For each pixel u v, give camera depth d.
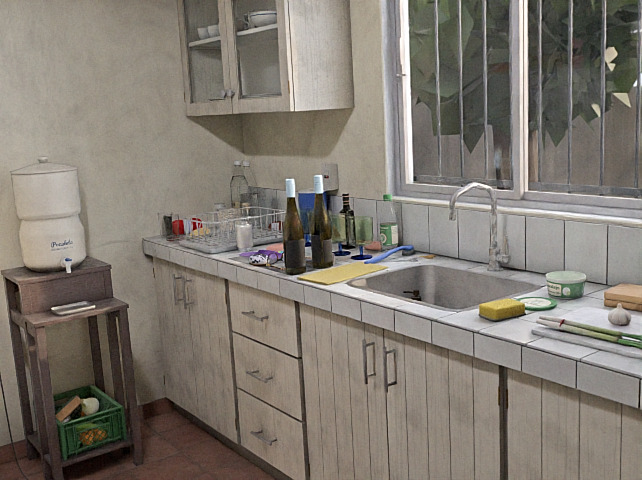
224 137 3.699
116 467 3.124
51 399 2.867
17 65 3.071
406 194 2.918
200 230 3.360
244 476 2.989
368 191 3.026
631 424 1.556
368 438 2.320
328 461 2.527
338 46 2.928
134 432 3.097
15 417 3.230
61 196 2.954
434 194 2.793
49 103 3.167
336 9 2.901
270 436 2.831
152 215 3.512
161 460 3.166
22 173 2.901
